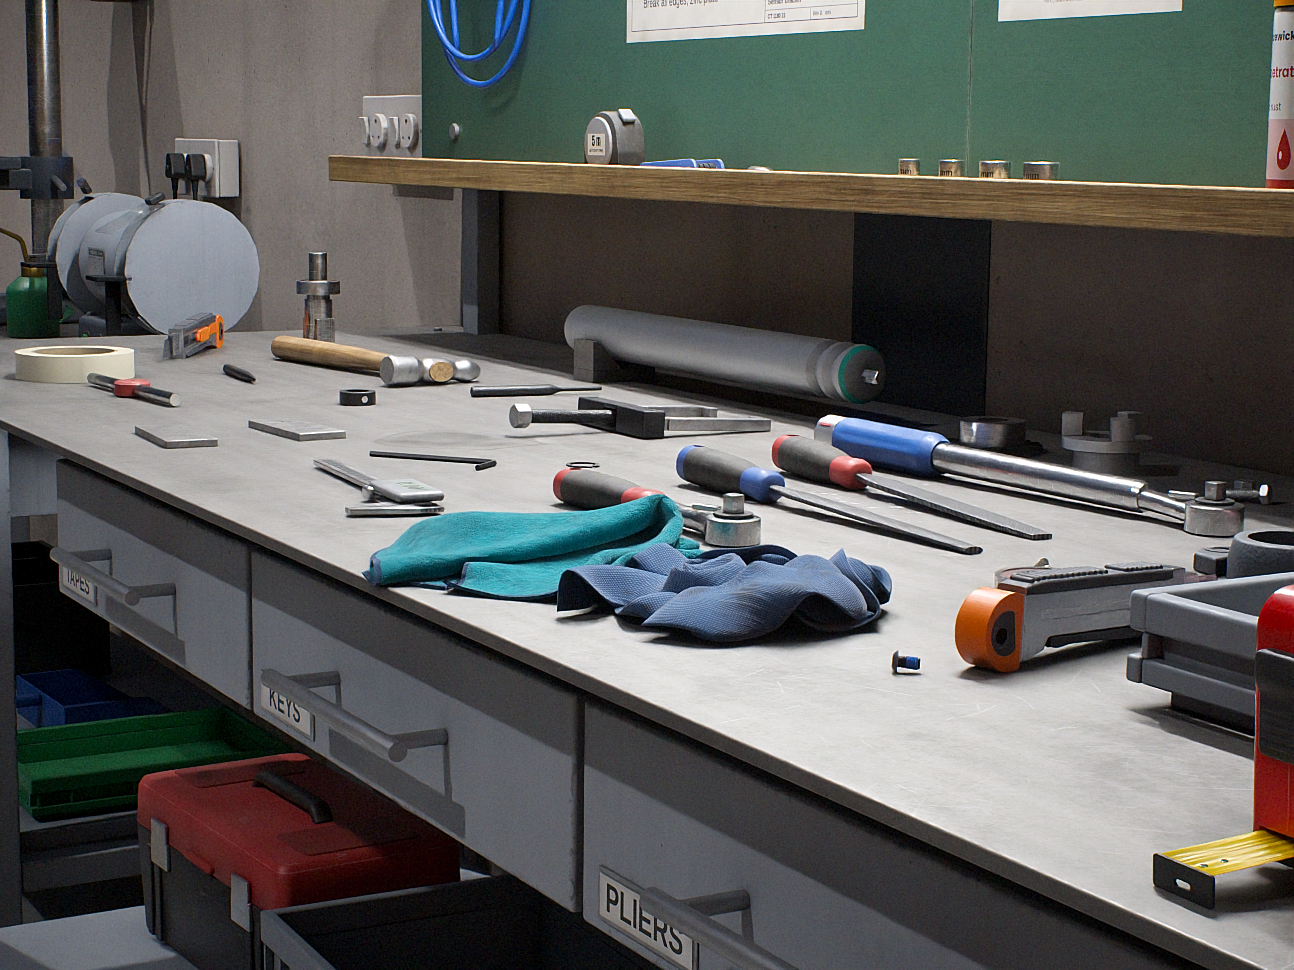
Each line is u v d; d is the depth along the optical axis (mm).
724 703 981
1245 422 1710
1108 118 1736
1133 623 980
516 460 1701
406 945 2227
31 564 4077
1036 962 861
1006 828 808
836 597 1112
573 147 2475
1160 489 1596
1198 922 713
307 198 3297
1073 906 747
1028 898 866
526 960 2291
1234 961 684
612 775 1142
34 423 1881
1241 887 747
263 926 2156
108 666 3776
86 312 3209
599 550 1260
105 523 1869
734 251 2312
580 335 2272
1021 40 1818
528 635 1109
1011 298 1938
